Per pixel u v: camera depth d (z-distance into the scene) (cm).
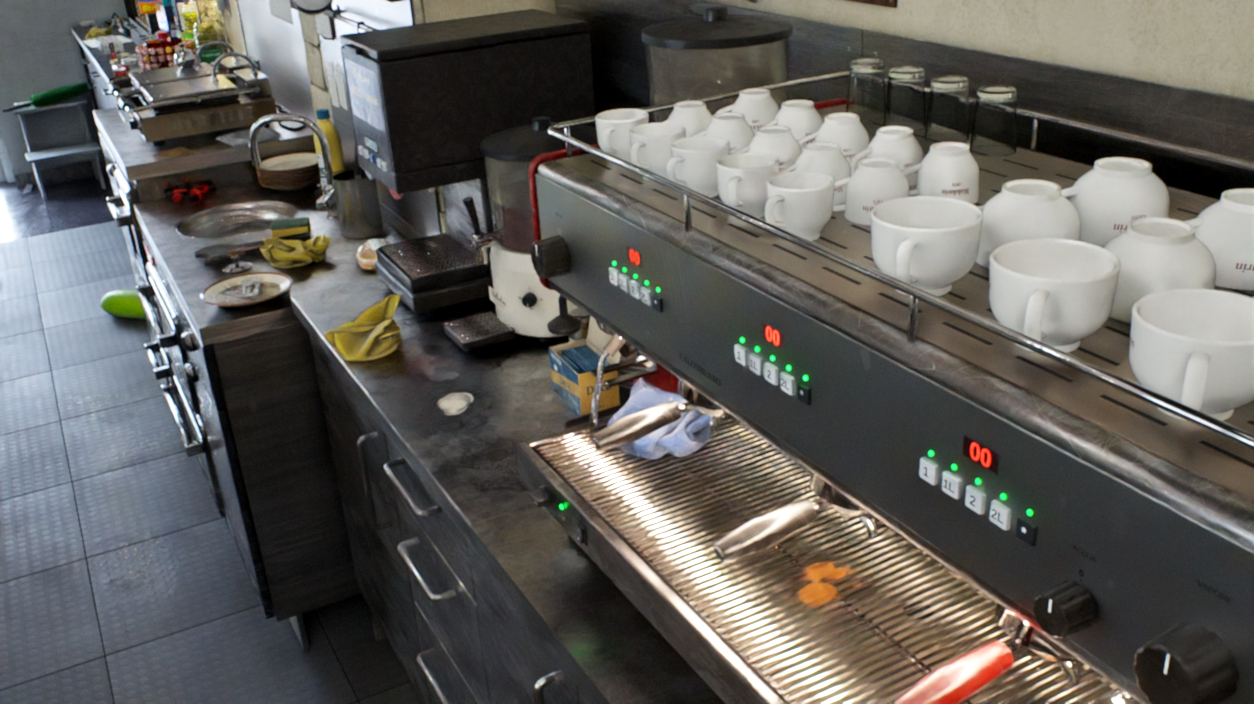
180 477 361.9
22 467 373.7
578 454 146.9
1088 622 72.9
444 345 214.3
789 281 97.5
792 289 96.3
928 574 125.6
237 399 249.2
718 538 137.3
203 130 347.6
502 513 160.2
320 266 270.6
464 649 188.9
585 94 226.6
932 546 87.0
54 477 366.5
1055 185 96.3
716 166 111.9
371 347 212.3
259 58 402.8
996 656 87.5
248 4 396.4
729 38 149.0
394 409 191.4
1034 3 134.9
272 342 248.5
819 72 172.7
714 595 118.4
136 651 283.5
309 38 325.3
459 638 190.2
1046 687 110.8
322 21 301.7
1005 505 78.3
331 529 271.4
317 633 286.2
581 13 237.9
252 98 354.7
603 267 127.2
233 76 372.1
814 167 114.0
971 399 78.9
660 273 115.3
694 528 139.5
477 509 161.5
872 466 91.1
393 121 210.0
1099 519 70.9
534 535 154.7
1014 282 78.9
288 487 262.3
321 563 273.3
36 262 566.5
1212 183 119.0
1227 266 89.8
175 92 346.2
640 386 154.3
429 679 202.0
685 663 129.4
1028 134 139.5
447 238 244.5
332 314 231.7
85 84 681.1
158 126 341.1
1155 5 120.8
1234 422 71.0
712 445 147.4
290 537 267.0
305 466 262.5
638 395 151.8
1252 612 62.5
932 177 111.9
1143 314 73.9
